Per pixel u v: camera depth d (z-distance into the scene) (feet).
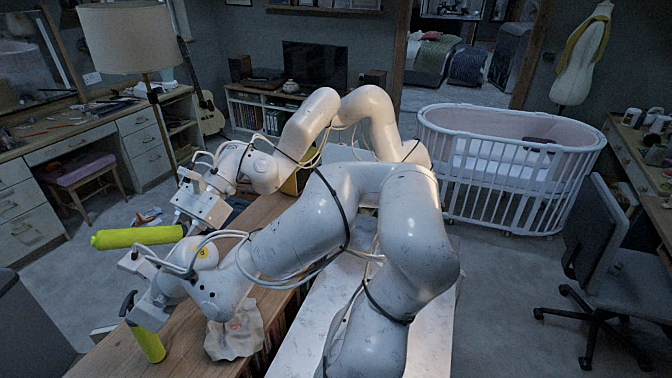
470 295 6.818
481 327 6.212
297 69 11.349
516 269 7.411
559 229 8.088
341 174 1.534
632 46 8.242
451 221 8.559
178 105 11.033
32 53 7.738
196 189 2.413
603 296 4.998
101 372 2.577
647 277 5.294
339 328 1.898
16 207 6.928
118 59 4.614
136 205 9.331
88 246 7.960
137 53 4.642
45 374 5.092
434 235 1.210
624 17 8.033
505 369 5.564
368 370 1.440
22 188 6.947
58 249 7.871
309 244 1.384
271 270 1.530
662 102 8.559
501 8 28.585
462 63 17.928
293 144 2.823
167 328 2.892
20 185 6.903
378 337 1.483
